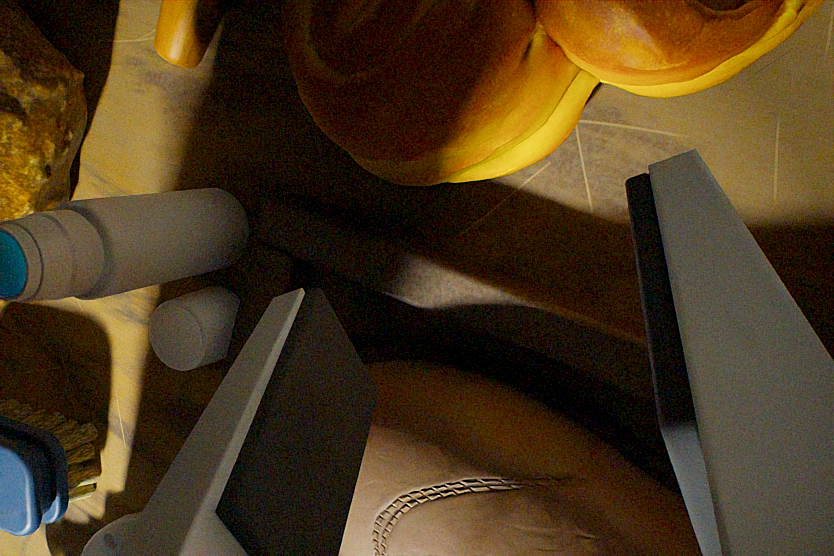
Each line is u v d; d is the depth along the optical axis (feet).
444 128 0.722
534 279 0.855
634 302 0.811
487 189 0.853
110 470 1.285
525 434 0.761
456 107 0.704
